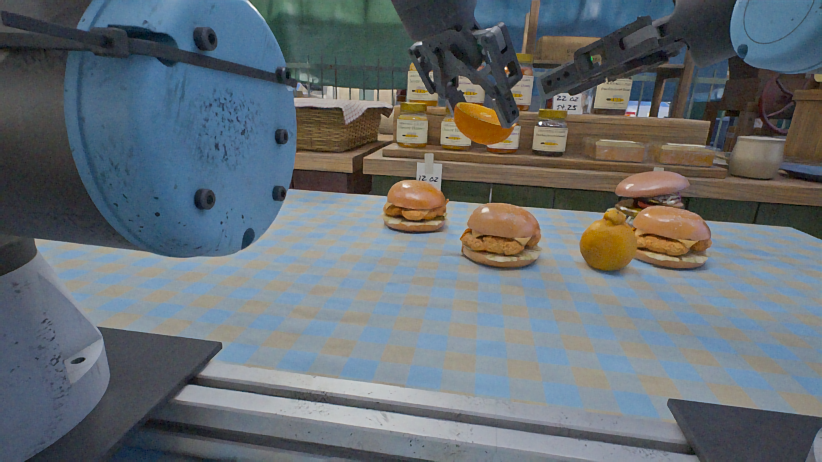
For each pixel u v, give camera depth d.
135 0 0.111
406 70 3.647
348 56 3.999
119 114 0.106
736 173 0.932
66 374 0.214
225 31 0.132
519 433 0.236
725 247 0.704
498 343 0.397
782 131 2.348
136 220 0.121
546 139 0.959
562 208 0.968
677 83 3.373
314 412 0.244
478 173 0.950
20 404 0.194
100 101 0.106
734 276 0.583
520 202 0.978
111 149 0.109
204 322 0.410
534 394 0.331
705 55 0.348
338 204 0.863
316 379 0.272
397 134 1.015
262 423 0.244
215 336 0.388
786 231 0.814
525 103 1.059
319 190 1.044
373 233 0.694
